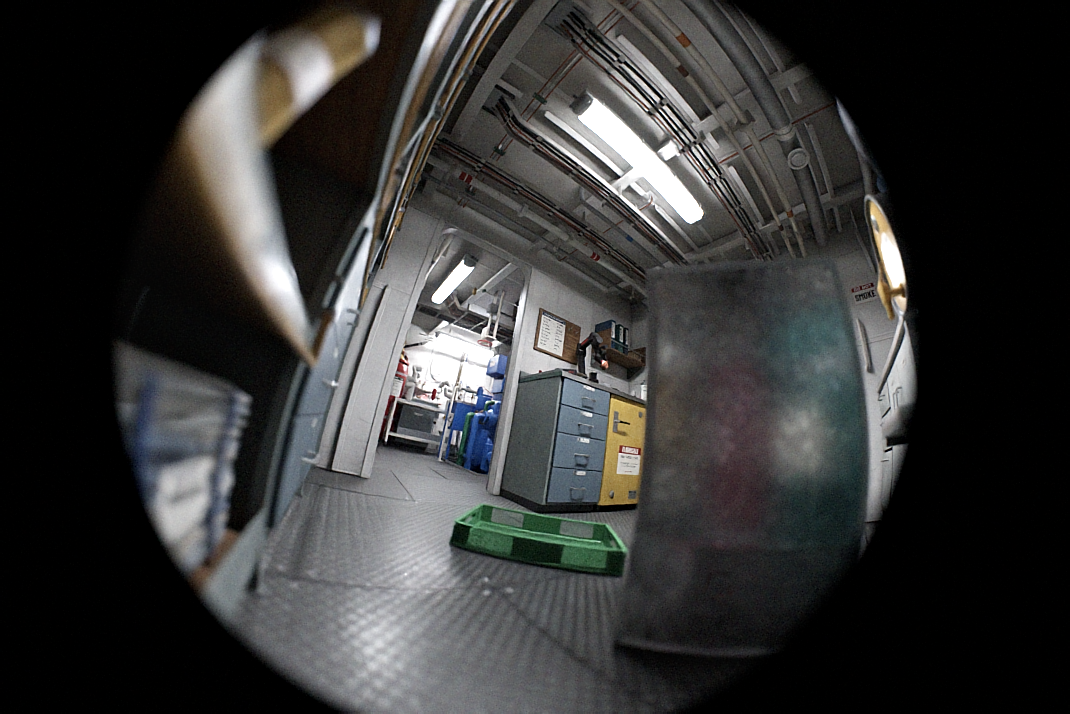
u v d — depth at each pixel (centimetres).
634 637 38.3
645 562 44.2
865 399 33.2
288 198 49.1
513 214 242.2
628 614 41.0
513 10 93.8
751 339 50.0
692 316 58.0
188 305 35.5
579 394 192.8
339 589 44.1
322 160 49.2
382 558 65.3
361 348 173.8
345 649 27.7
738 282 55.1
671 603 38.6
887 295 42.9
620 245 253.7
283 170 48.9
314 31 14.3
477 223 243.5
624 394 218.4
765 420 43.6
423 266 207.6
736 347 51.1
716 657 30.4
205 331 37.2
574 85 130.5
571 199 215.0
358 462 158.4
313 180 52.7
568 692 26.9
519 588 64.5
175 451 16.7
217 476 24.7
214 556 22.9
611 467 198.2
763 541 35.6
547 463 171.2
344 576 49.9
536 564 83.2
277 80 13.4
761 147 115.7
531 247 265.7
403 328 190.8
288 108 16.2
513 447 208.2
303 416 52.6
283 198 48.5
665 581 41.0
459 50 51.0
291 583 38.9
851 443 32.6
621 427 212.0
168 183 9.0
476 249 298.8
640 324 324.5
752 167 131.1
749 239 191.2
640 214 192.0
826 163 112.5
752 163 141.1
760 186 140.1
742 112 103.1
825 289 43.8
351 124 41.2
